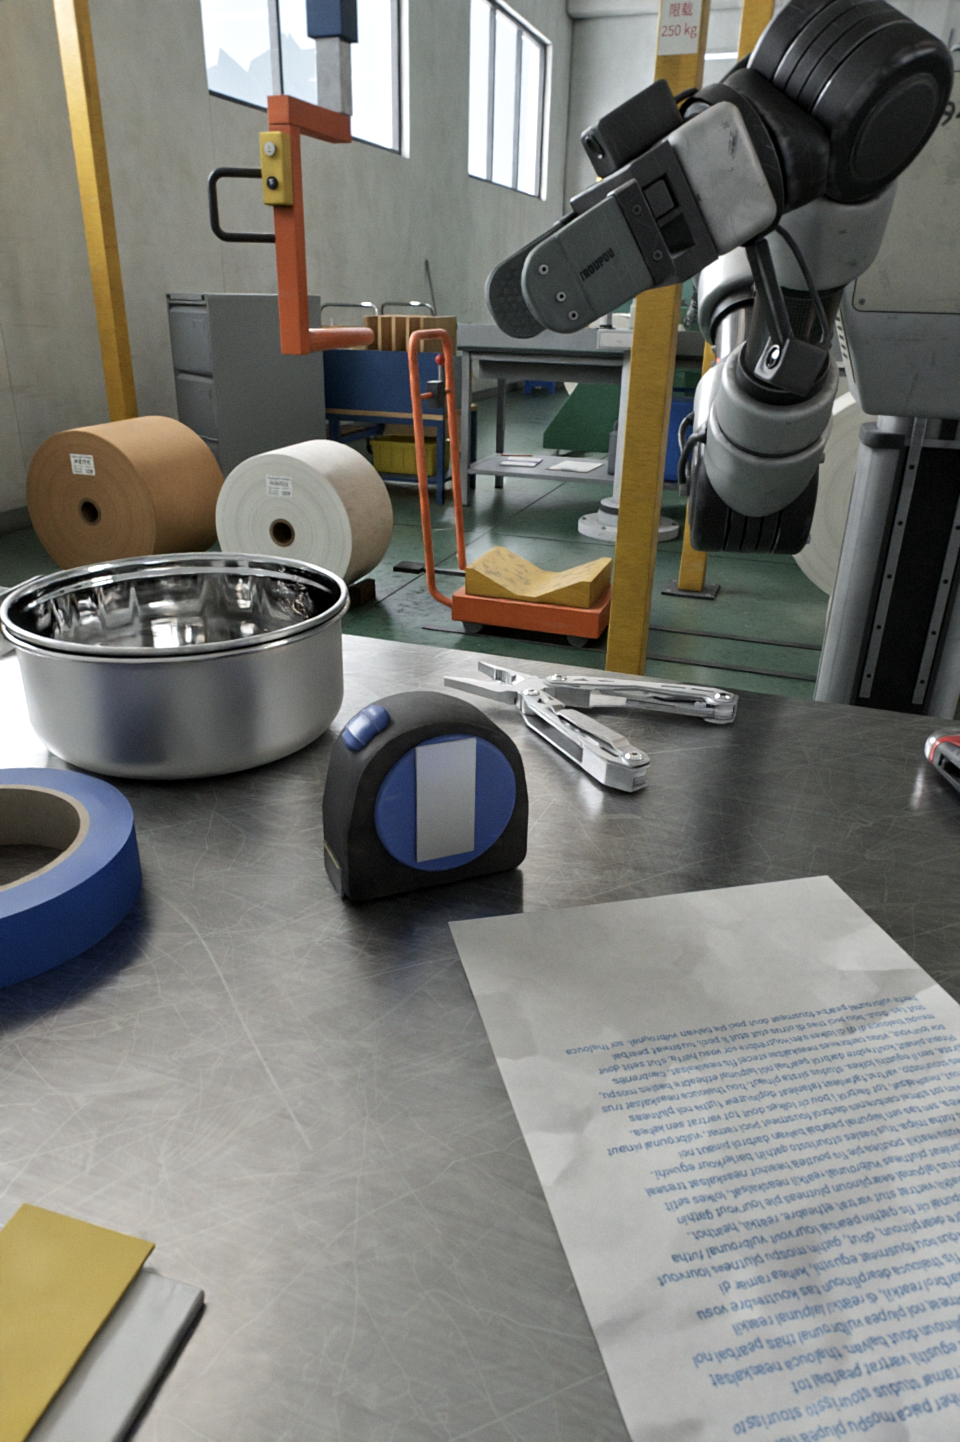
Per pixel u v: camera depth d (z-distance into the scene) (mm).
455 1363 198
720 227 415
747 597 3708
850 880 366
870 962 320
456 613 3218
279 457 3259
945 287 794
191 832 389
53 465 3514
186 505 3614
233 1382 193
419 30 7457
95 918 319
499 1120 257
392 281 7726
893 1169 243
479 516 4933
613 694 505
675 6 1920
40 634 473
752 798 424
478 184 9085
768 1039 286
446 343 3179
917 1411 190
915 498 1047
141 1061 274
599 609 3076
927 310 805
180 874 361
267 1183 237
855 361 847
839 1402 191
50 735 423
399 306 7921
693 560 3680
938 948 328
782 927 337
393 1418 188
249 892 352
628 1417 188
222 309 4446
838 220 468
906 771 451
